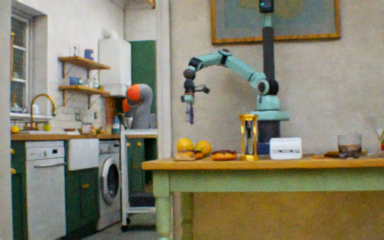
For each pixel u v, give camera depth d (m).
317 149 2.405
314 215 2.398
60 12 5.326
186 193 2.420
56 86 5.204
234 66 2.338
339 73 2.393
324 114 2.403
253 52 2.484
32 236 3.495
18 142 3.356
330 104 2.398
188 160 2.000
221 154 1.961
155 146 6.601
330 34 2.386
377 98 2.352
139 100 4.953
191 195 2.428
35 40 5.070
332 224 2.378
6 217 2.902
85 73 5.948
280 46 2.457
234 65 2.337
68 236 4.151
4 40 2.935
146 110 4.925
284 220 2.428
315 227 2.395
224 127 2.504
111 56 6.309
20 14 4.844
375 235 2.333
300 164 1.859
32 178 3.534
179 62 2.562
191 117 2.216
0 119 2.882
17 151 3.340
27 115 4.561
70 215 4.116
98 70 6.341
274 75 2.334
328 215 2.384
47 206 3.733
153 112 6.619
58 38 5.276
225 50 2.386
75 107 5.650
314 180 1.885
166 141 2.543
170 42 2.576
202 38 2.541
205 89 2.164
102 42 6.341
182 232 2.533
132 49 6.707
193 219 2.523
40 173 3.650
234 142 2.491
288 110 2.440
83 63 5.546
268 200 2.447
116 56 6.295
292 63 2.443
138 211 4.729
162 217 2.002
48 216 3.741
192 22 2.554
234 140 2.492
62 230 3.955
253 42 2.486
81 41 5.851
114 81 6.290
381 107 2.346
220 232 2.492
